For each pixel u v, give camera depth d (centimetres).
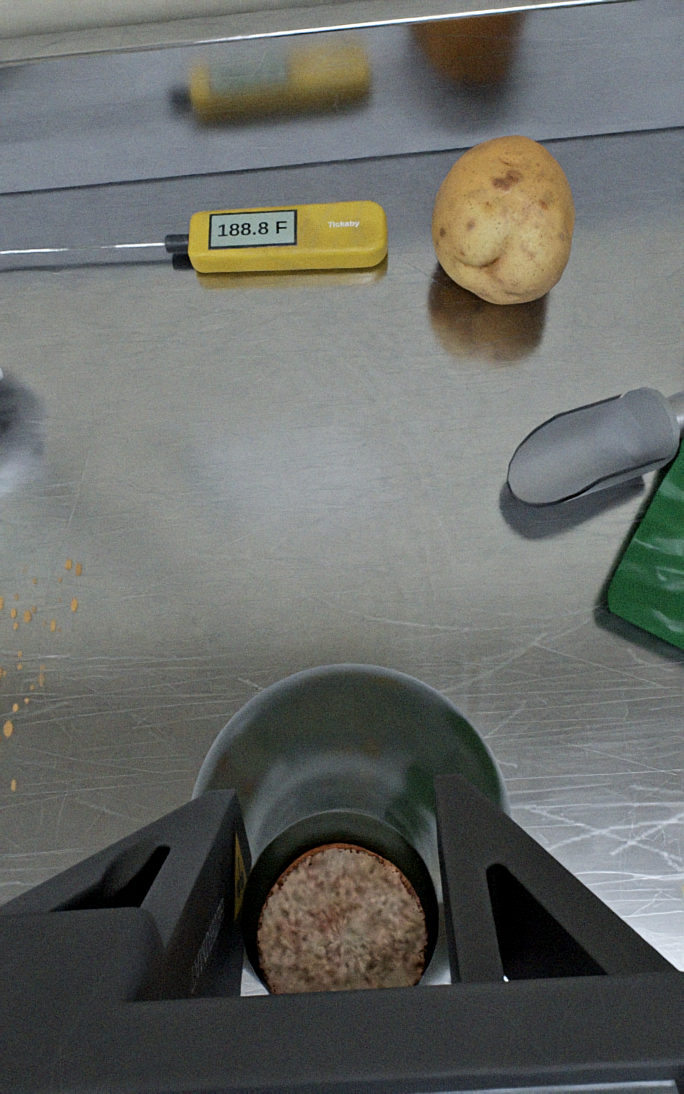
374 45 42.0
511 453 43.2
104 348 46.6
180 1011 7.0
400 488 43.0
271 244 45.9
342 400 44.7
